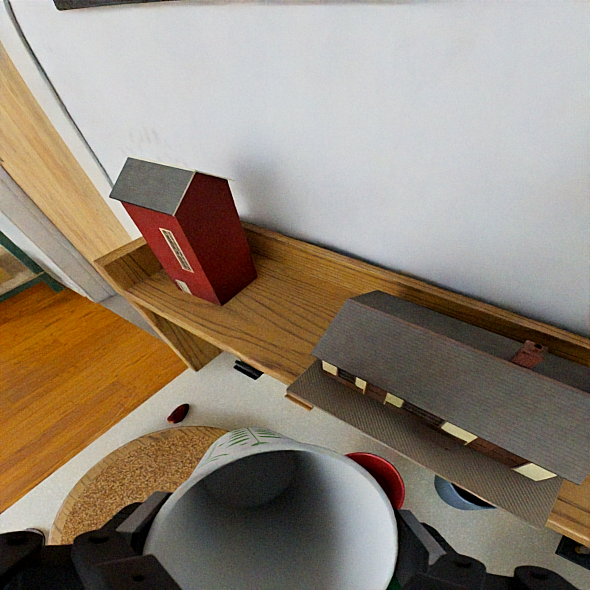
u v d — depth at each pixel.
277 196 0.374
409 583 0.079
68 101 0.457
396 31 0.200
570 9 0.152
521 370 0.220
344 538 0.145
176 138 0.393
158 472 0.477
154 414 0.573
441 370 0.237
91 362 1.620
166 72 0.323
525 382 0.218
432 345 0.242
